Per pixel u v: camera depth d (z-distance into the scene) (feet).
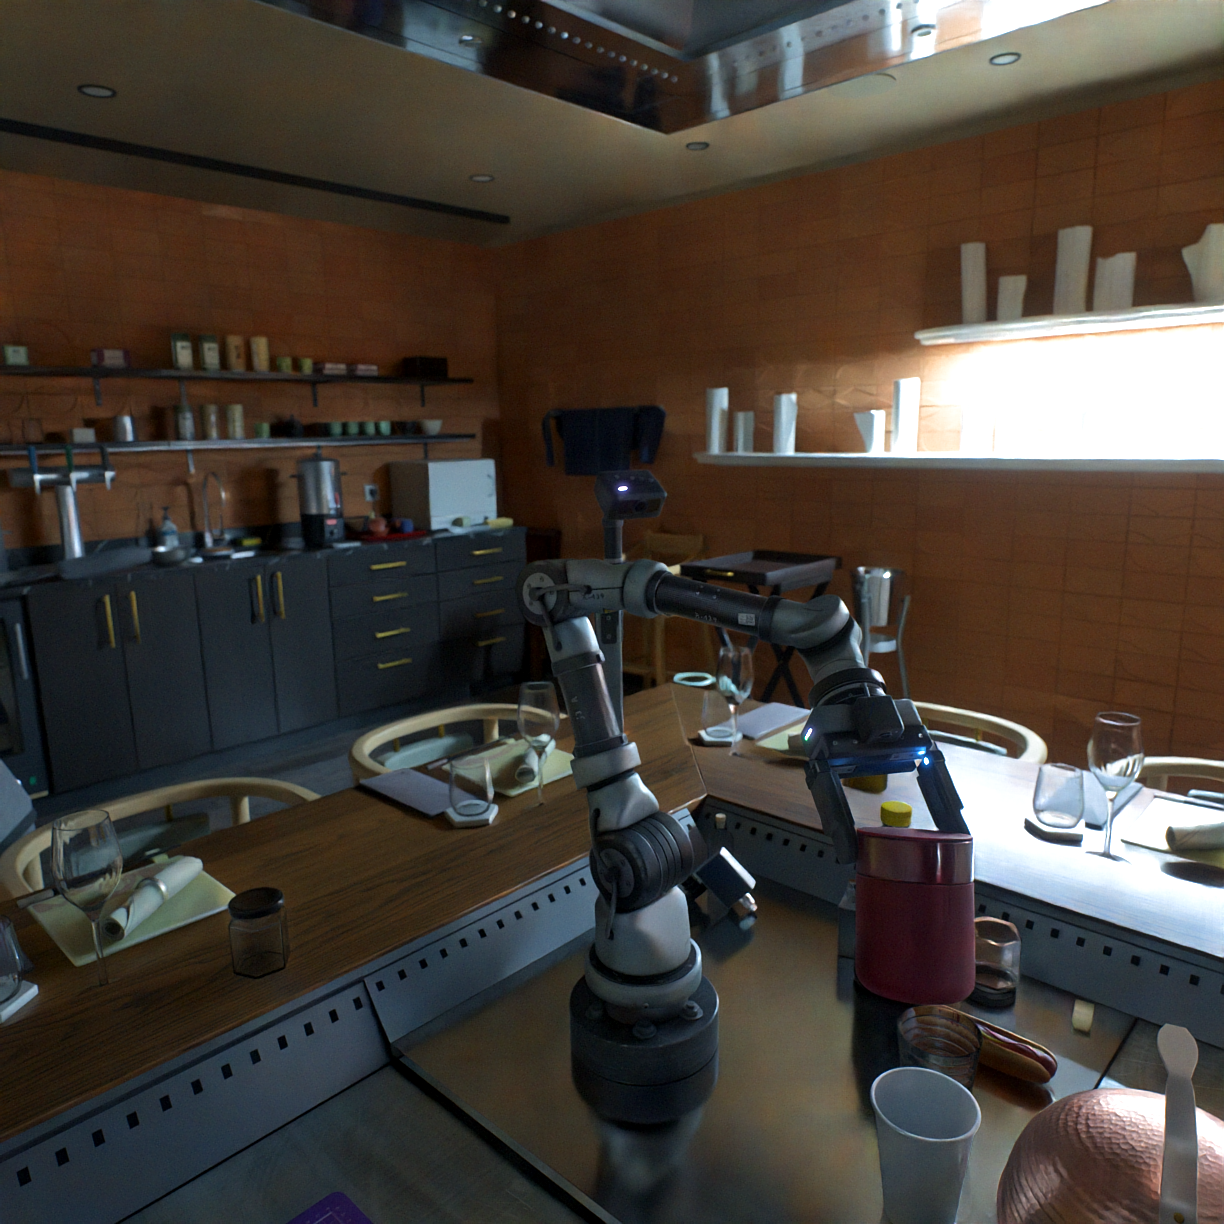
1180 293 10.121
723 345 14.335
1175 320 9.629
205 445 13.384
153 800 6.374
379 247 15.903
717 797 5.044
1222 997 3.387
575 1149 2.917
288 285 14.810
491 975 3.812
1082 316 10.072
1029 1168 2.557
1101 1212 2.338
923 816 4.738
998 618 12.042
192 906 4.199
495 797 5.478
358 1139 3.086
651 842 3.209
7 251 12.020
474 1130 3.199
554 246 16.511
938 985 2.220
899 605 11.752
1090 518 11.098
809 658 2.848
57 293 12.487
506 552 16.226
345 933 3.744
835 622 2.804
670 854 3.234
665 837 3.258
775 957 3.945
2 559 11.720
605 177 12.846
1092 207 10.580
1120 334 10.582
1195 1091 3.115
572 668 3.313
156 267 13.351
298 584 13.427
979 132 10.847
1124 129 10.249
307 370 14.429
